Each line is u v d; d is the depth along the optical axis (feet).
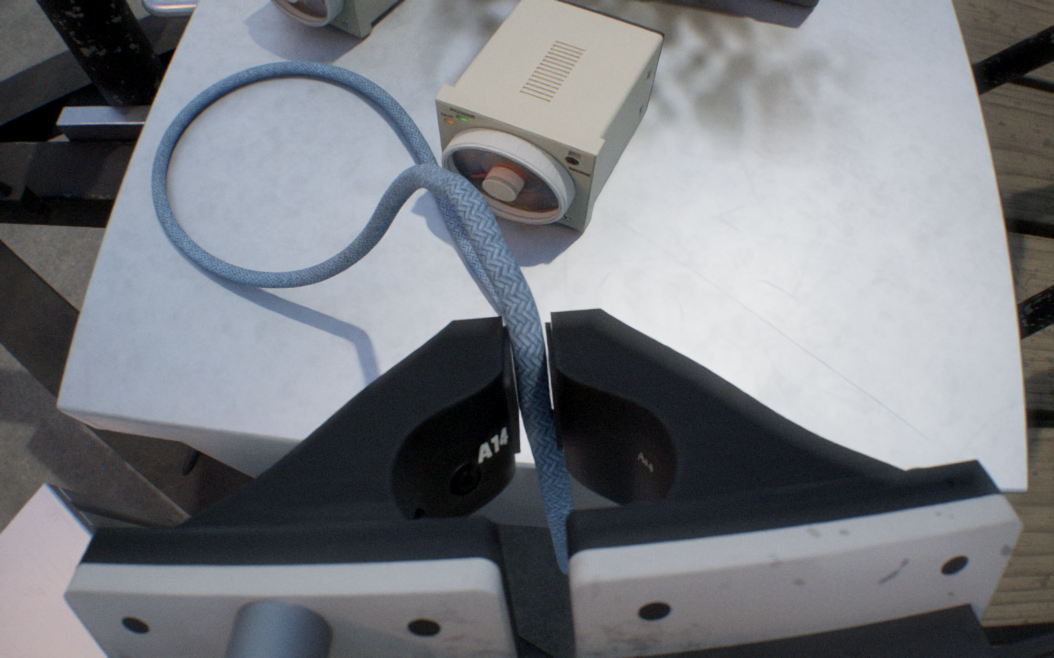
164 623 0.235
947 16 1.012
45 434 3.127
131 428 0.844
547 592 2.893
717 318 0.841
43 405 3.175
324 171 0.898
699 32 0.979
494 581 0.232
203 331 0.828
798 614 0.239
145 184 0.893
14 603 1.413
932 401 0.810
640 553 0.233
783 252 0.869
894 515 0.234
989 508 0.230
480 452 0.399
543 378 0.444
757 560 0.225
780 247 0.871
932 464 0.786
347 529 0.252
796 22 0.991
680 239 0.872
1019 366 0.825
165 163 0.888
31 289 1.826
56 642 1.386
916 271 0.864
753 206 0.888
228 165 0.901
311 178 0.895
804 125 0.930
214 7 0.994
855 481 0.251
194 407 0.799
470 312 0.840
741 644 0.246
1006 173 1.858
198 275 0.851
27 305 1.811
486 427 0.399
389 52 0.960
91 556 0.242
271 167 0.900
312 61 0.956
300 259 0.859
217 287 0.846
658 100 0.933
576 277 0.855
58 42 3.946
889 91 0.955
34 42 3.963
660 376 0.383
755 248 0.870
